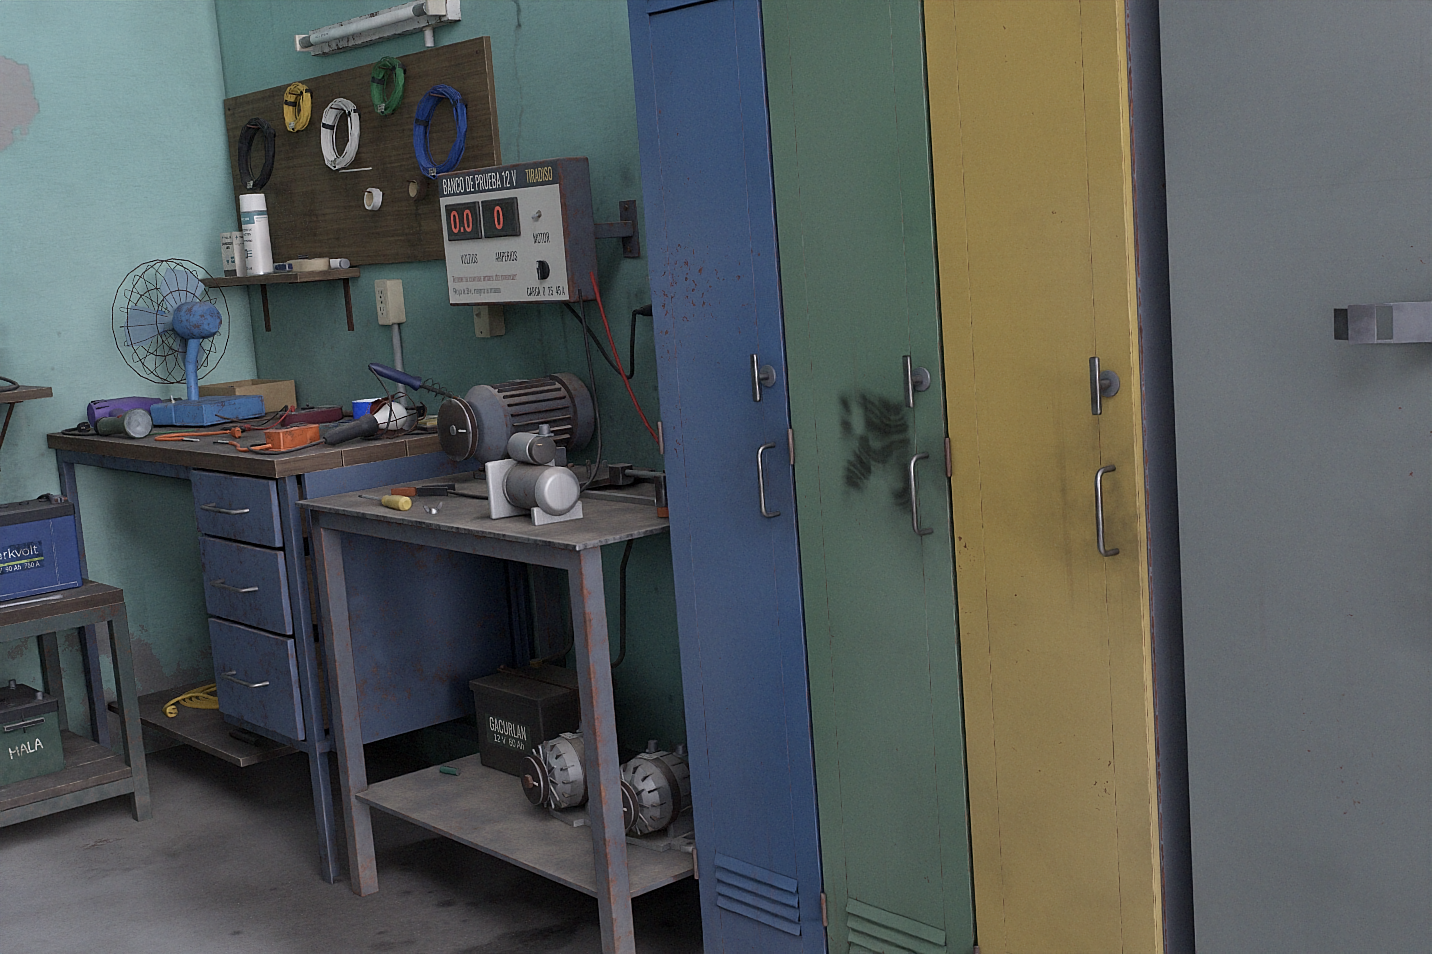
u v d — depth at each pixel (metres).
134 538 4.572
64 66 4.381
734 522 2.598
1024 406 2.140
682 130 2.553
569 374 3.524
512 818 3.231
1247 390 1.902
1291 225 1.832
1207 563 1.975
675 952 3.094
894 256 2.268
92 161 4.441
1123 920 2.144
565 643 3.810
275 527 3.474
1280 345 1.863
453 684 3.718
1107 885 2.155
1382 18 1.722
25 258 4.348
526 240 3.339
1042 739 2.200
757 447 2.533
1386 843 1.857
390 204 4.058
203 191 4.637
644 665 3.598
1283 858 1.958
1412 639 1.798
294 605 3.491
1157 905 2.109
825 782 2.530
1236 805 1.995
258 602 3.581
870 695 2.430
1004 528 2.195
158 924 3.414
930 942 2.413
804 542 2.486
